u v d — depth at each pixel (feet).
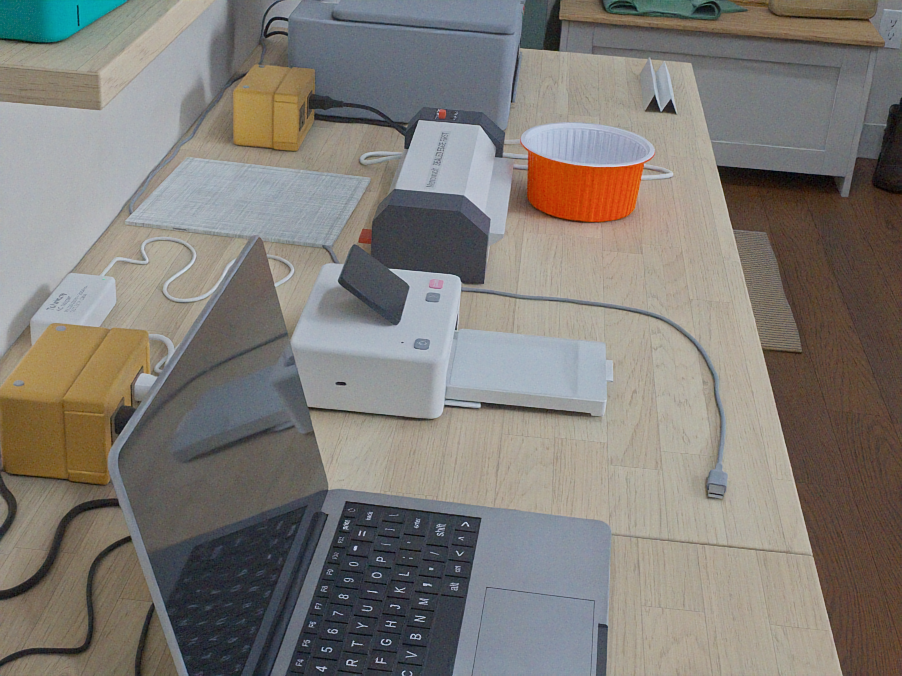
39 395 3.486
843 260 11.818
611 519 3.595
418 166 5.109
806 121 12.951
